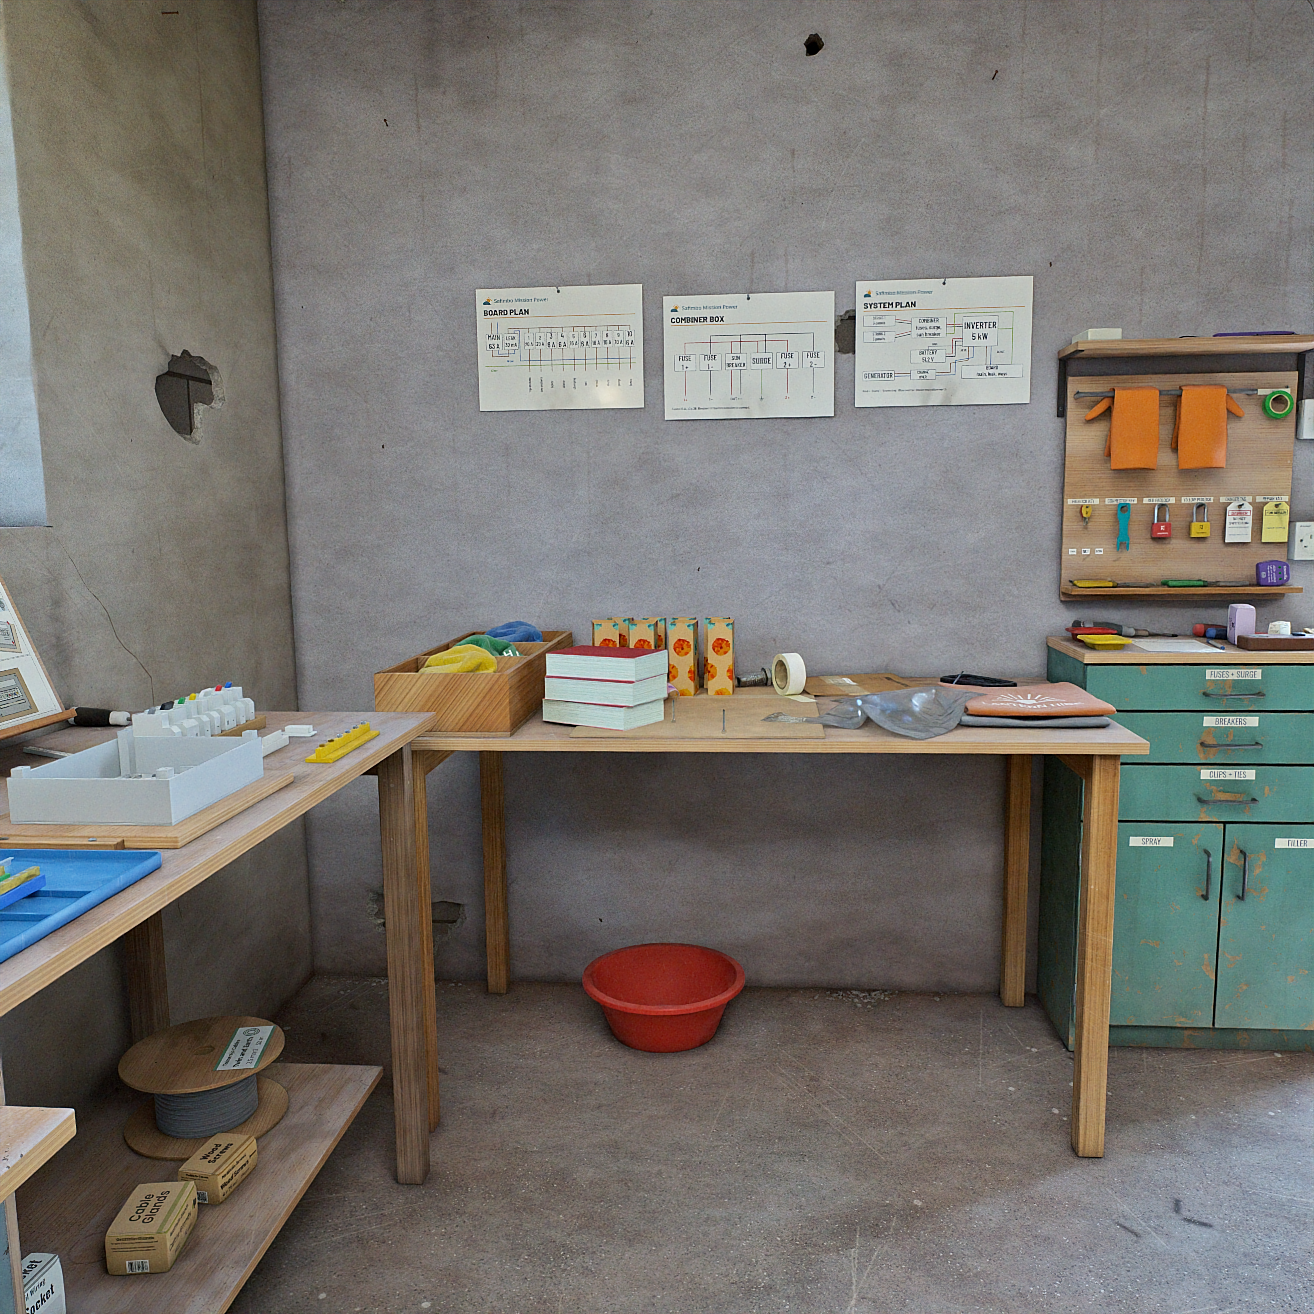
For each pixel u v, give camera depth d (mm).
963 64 2508
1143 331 2550
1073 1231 1877
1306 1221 1895
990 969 2788
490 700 2051
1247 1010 2421
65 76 1902
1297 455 2557
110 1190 1694
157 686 2191
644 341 2654
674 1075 2411
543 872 2857
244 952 2557
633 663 2074
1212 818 2372
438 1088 2231
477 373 2698
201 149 2366
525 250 2649
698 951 2750
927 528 2653
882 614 2695
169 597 2235
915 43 2510
